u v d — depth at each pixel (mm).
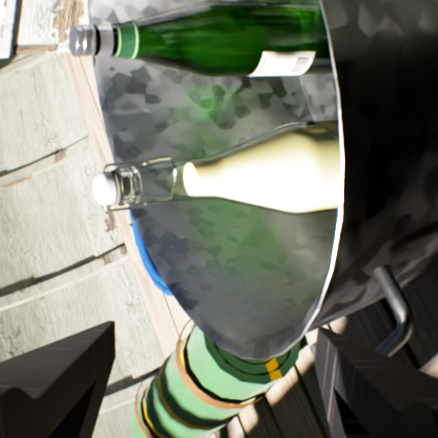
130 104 749
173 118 757
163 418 1012
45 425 122
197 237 674
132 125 741
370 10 402
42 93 1811
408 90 410
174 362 940
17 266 1637
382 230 420
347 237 401
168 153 737
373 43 397
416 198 429
